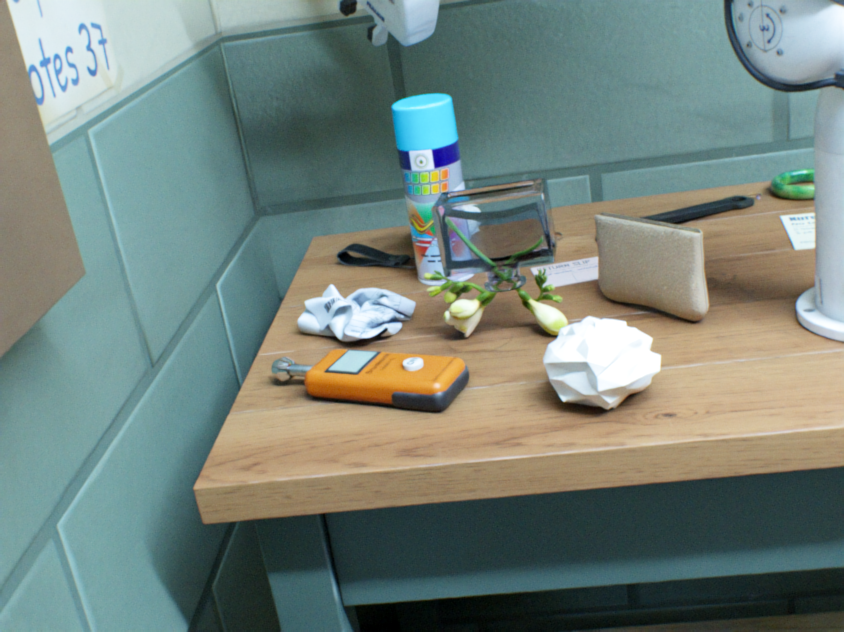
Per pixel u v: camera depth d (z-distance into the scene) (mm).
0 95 591
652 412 807
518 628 1581
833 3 725
